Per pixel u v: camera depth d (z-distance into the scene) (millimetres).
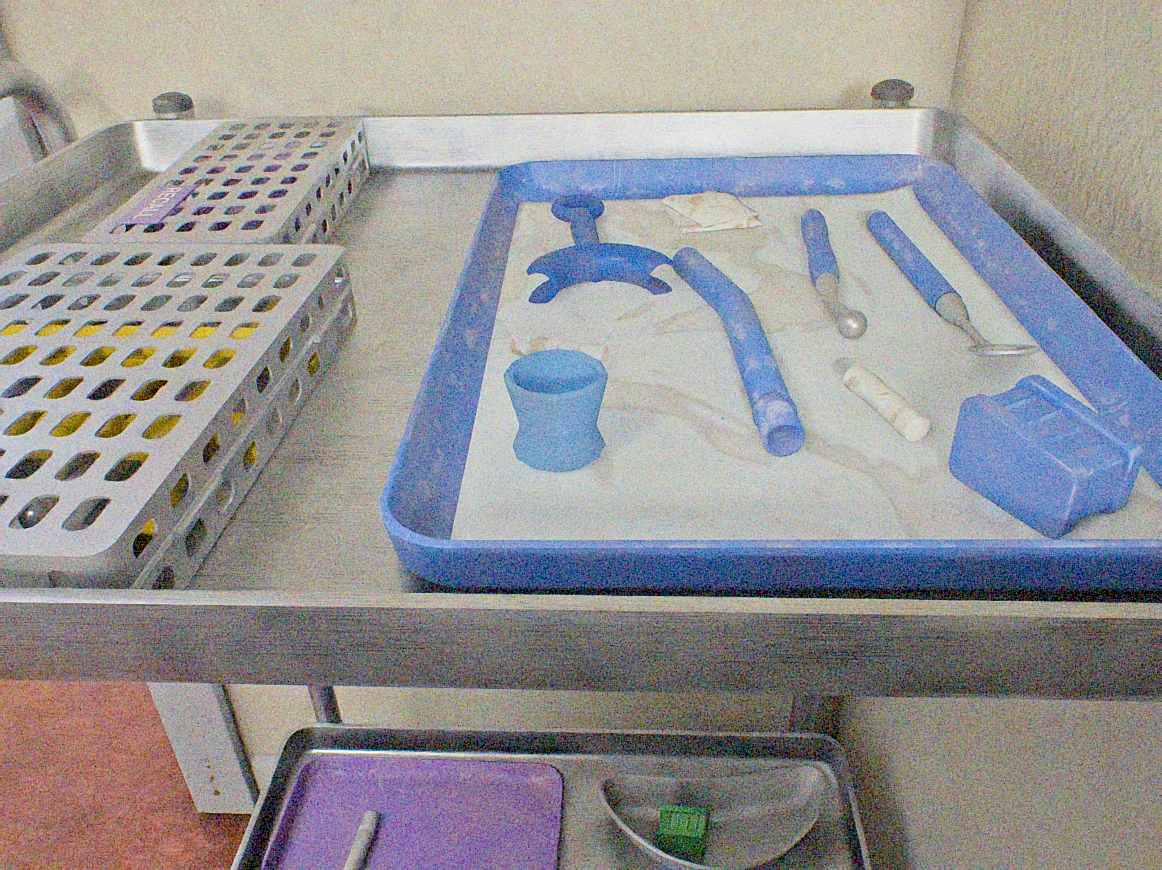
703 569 251
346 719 1083
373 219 524
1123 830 436
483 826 831
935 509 282
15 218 494
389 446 329
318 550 282
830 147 578
